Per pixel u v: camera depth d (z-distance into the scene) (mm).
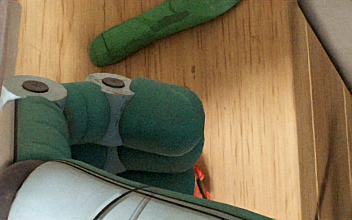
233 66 429
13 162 180
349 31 853
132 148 247
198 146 247
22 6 484
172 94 228
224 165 418
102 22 462
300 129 420
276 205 404
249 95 422
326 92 643
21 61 476
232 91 426
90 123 220
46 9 478
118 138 230
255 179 411
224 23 436
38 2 481
